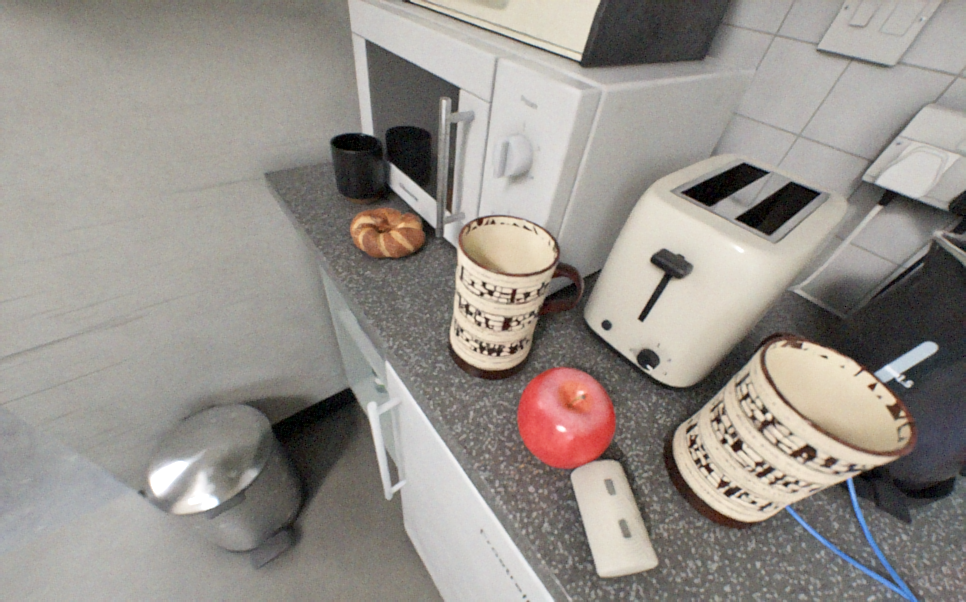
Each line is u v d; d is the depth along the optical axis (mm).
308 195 636
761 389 261
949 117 398
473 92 399
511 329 357
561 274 333
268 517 930
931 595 308
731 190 474
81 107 507
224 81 583
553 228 402
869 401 272
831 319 559
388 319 456
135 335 735
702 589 292
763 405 259
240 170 672
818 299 580
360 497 1124
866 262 521
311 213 599
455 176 484
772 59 520
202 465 782
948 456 315
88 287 638
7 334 609
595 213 439
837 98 485
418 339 439
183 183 631
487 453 350
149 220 633
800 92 510
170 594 919
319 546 1025
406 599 965
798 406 319
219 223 705
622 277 400
